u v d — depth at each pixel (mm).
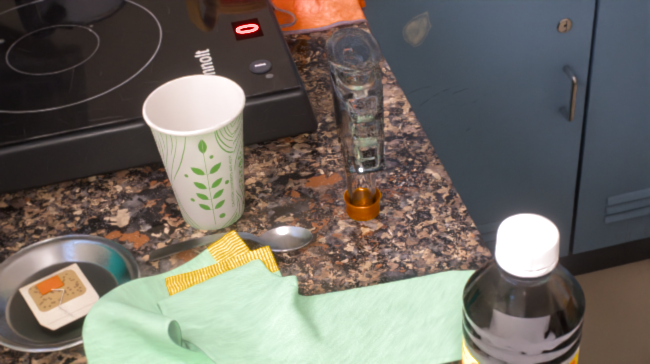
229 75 908
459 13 1511
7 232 860
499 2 1516
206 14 996
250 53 934
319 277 791
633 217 1871
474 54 1563
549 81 1630
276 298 748
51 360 744
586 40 1597
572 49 1601
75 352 749
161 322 701
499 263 510
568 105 1670
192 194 814
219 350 719
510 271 505
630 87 1677
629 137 1746
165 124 827
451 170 1697
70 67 939
